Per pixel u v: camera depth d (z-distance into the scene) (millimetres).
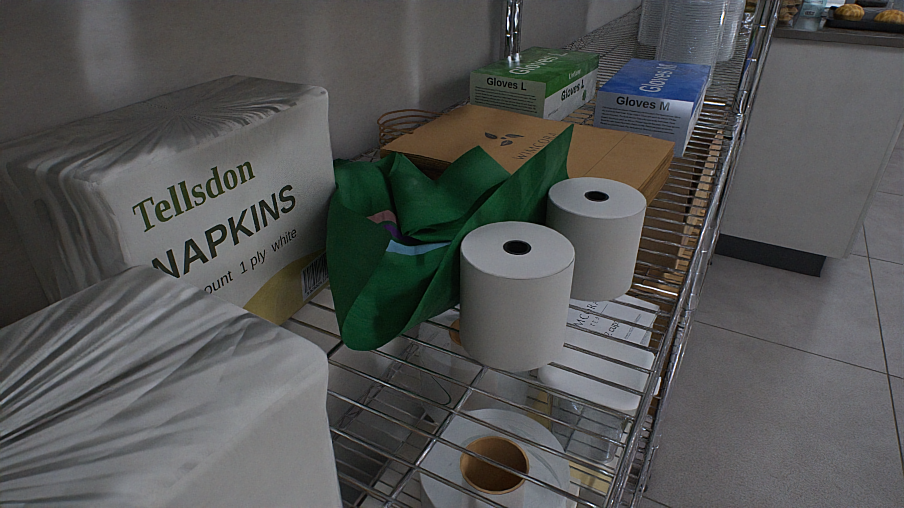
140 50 493
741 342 1936
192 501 142
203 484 143
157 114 367
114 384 157
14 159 302
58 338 174
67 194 290
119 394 154
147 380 159
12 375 160
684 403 1694
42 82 432
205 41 547
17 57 414
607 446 1082
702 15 989
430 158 641
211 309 187
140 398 153
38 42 424
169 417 147
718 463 1509
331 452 190
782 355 1879
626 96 764
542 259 388
